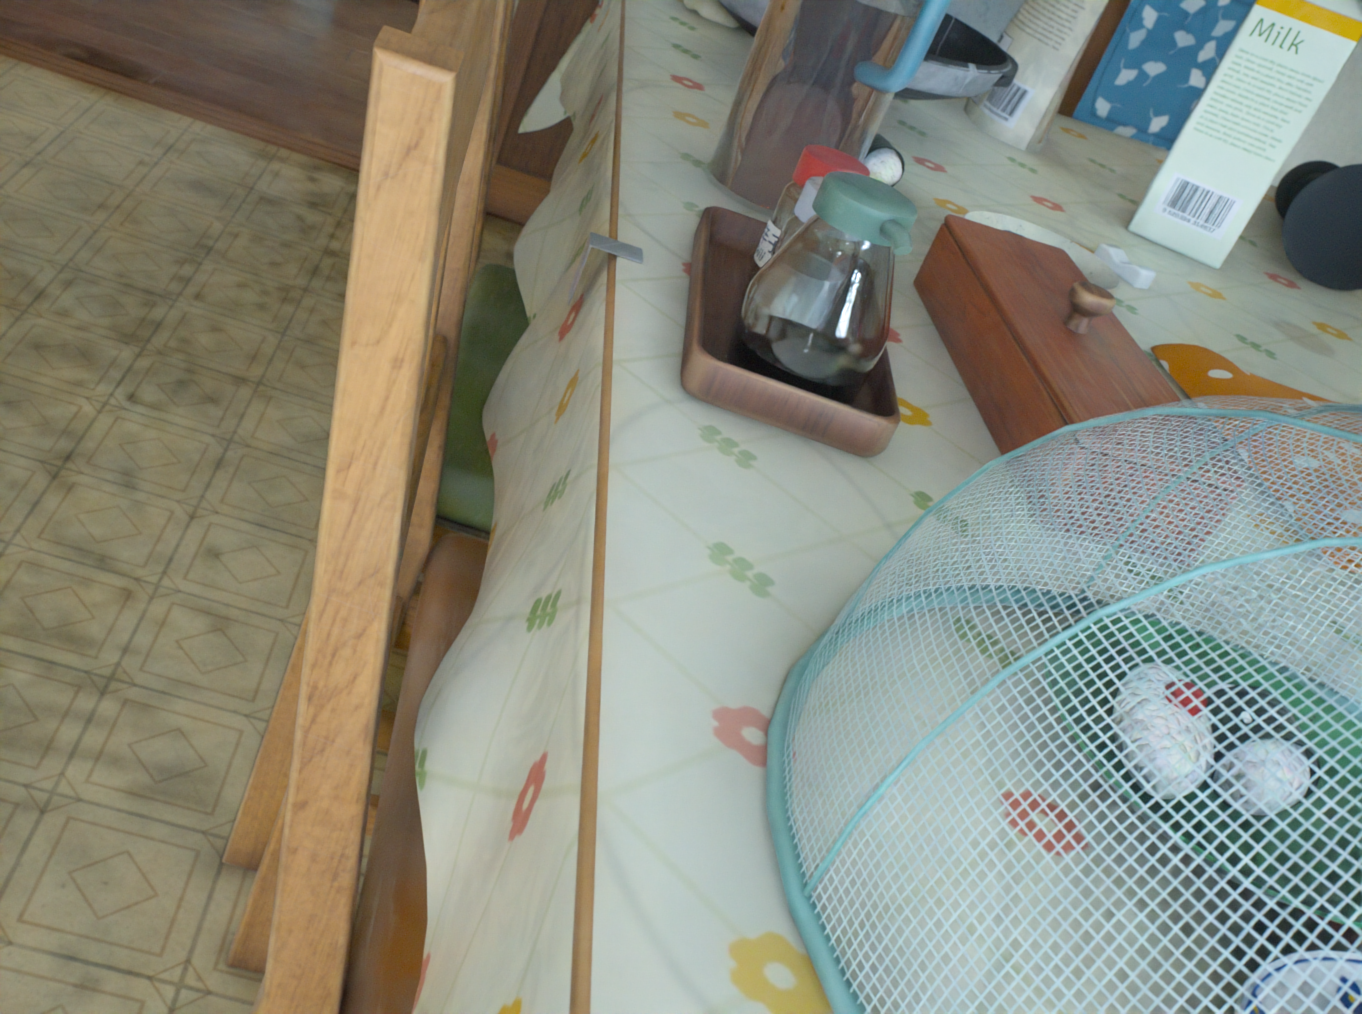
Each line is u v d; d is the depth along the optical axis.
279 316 2.085
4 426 1.662
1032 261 0.805
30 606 1.431
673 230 0.805
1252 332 0.989
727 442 0.610
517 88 2.560
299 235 2.332
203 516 1.637
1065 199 1.139
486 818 0.504
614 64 1.095
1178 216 1.096
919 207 0.995
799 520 0.573
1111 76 2.428
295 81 2.929
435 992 0.473
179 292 2.051
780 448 0.621
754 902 0.389
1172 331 0.936
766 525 0.561
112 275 2.032
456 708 0.566
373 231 0.464
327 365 2.010
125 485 1.640
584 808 0.405
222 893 1.217
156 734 1.342
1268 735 0.474
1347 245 1.140
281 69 2.962
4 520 1.526
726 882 0.392
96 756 1.298
